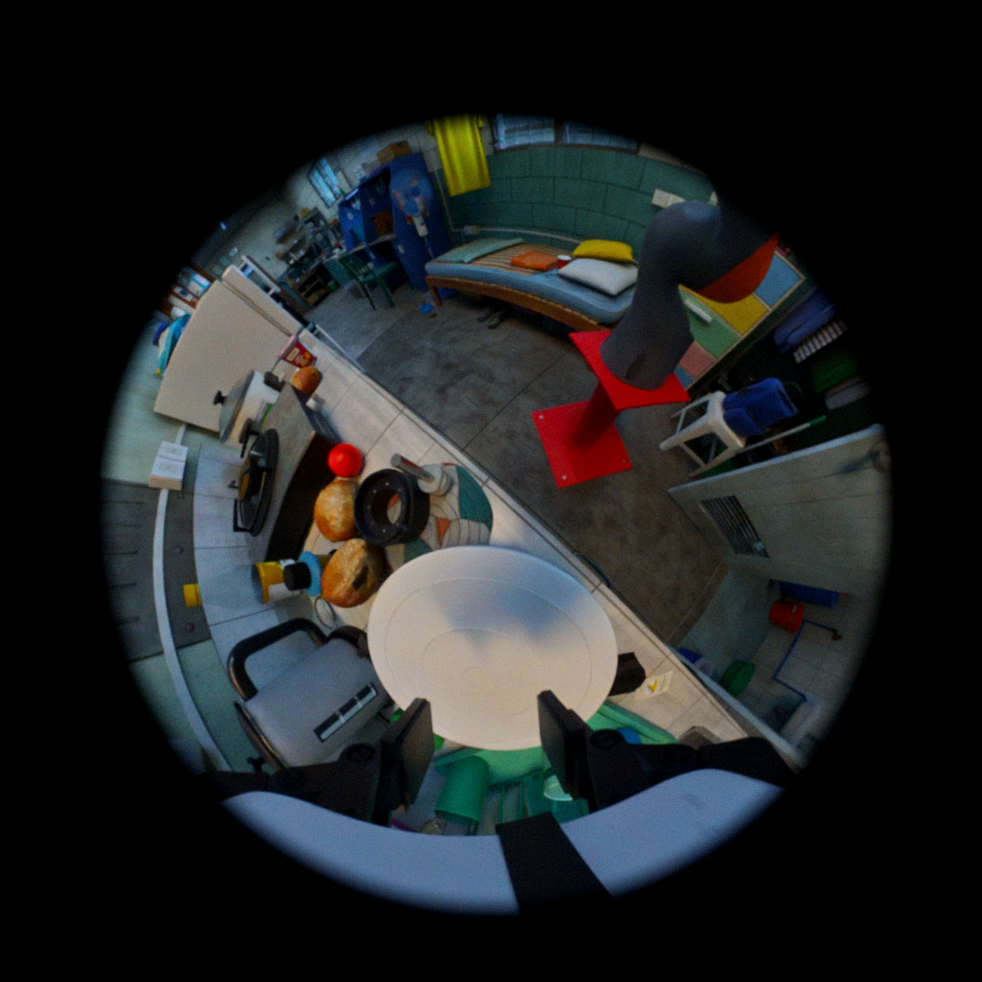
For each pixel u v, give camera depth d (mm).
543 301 736
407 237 650
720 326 327
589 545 961
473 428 1093
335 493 214
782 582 592
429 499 243
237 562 210
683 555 863
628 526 935
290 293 1380
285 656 194
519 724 137
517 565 149
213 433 242
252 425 240
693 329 456
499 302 1162
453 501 238
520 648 144
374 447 267
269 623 209
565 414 1010
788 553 292
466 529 233
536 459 1030
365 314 1458
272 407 230
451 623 153
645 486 931
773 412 257
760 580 696
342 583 173
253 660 134
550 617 142
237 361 191
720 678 680
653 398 390
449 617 153
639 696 178
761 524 398
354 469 242
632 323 266
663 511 904
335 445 235
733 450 521
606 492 965
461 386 1129
